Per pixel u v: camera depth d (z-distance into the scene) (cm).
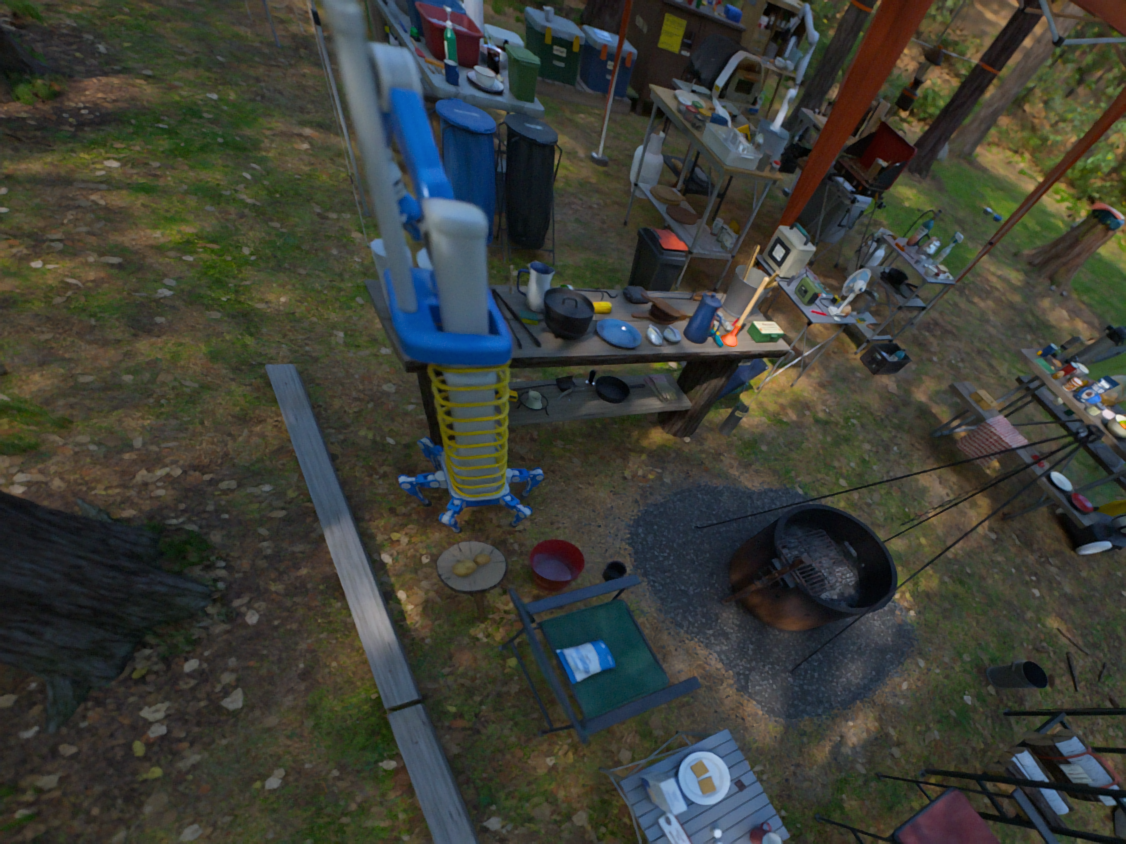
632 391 231.8
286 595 170.2
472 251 90.8
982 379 444.6
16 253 198.9
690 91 349.3
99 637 136.0
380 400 221.8
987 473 366.6
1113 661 305.3
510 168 258.1
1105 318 673.1
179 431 185.4
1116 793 152.1
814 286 260.4
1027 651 283.2
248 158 270.5
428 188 91.7
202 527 172.0
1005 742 244.6
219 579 165.8
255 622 163.0
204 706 147.9
